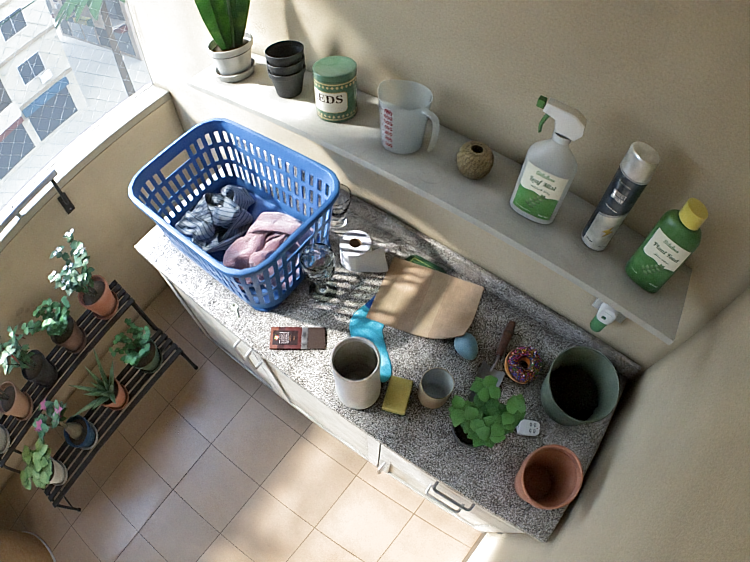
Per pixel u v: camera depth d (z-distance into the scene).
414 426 1.090
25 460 1.318
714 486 0.475
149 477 1.741
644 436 0.855
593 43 0.591
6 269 1.268
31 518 1.526
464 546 1.654
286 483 1.781
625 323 1.033
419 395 1.092
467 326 1.197
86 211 1.533
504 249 1.137
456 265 1.293
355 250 1.253
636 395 1.064
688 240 0.601
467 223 1.153
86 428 1.545
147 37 1.359
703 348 0.794
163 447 1.821
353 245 1.304
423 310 1.248
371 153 0.893
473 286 1.289
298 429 1.908
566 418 1.016
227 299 1.257
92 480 1.694
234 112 1.421
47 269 1.471
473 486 1.012
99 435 1.616
